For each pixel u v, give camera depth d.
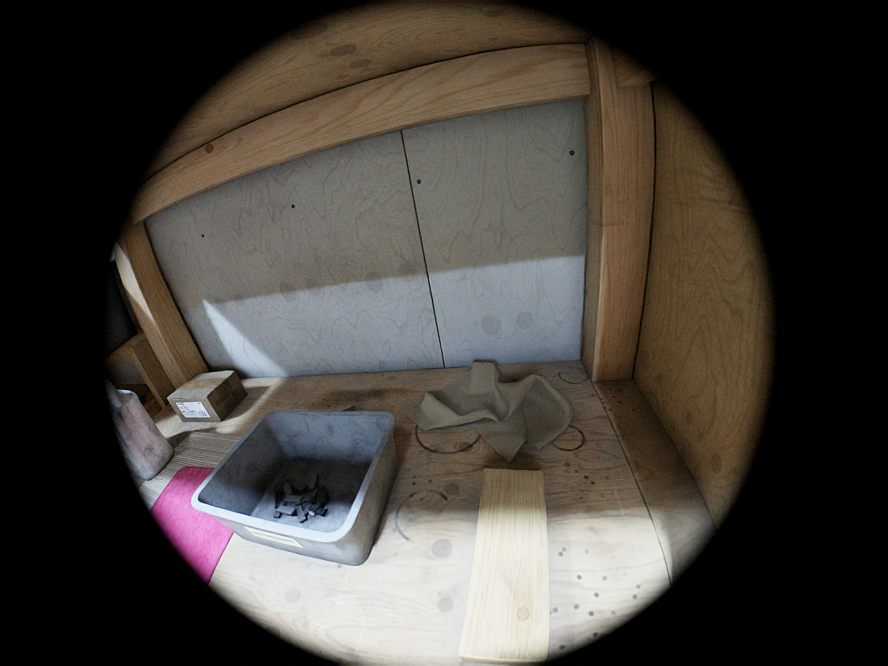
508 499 0.391
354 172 0.595
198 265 0.753
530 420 0.561
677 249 0.406
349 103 0.488
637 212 0.466
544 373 0.686
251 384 0.869
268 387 0.837
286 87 0.416
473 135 0.535
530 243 0.613
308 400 0.747
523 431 0.514
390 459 0.465
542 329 0.700
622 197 0.460
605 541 0.346
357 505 0.340
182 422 0.738
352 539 0.336
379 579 0.353
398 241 0.651
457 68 0.442
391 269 0.684
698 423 0.380
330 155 0.584
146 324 0.758
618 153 0.431
